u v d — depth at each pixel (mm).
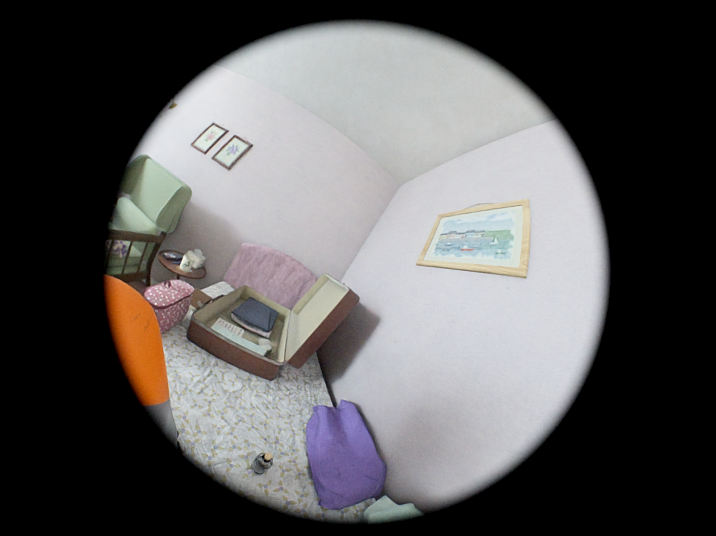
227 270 956
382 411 373
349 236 1370
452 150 815
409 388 367
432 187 930
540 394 107
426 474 146
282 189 1065
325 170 1189
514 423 112
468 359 290
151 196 393
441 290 489
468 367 277
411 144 977
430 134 797
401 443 253
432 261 586
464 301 393
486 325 299
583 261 116
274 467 144
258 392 351
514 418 119
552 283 182
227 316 594
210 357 328
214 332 345
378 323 665
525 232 280
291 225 1143
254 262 990
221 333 396
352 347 708
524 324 213
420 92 520
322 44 319
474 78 269
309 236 1219
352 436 304
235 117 709
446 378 305
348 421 354
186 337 300
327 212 1256
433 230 675
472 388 236
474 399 215
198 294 517
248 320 621
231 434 164
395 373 440
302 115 982
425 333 448
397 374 432
